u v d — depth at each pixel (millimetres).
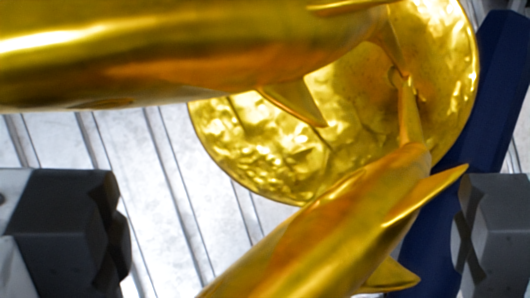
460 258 107
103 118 407
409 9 161
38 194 85
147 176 417
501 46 421
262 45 78
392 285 105
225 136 168
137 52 69
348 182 96
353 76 161
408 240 431
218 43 74
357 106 165
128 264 100
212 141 168
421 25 162
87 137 414
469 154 422
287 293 85
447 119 172
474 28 477
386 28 124
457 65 168
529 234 91
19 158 398
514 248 93
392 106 161
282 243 90
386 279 105
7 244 78
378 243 93
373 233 92
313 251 88
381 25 115
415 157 111
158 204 421
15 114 405
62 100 71
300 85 95
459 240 106
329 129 170
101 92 72
